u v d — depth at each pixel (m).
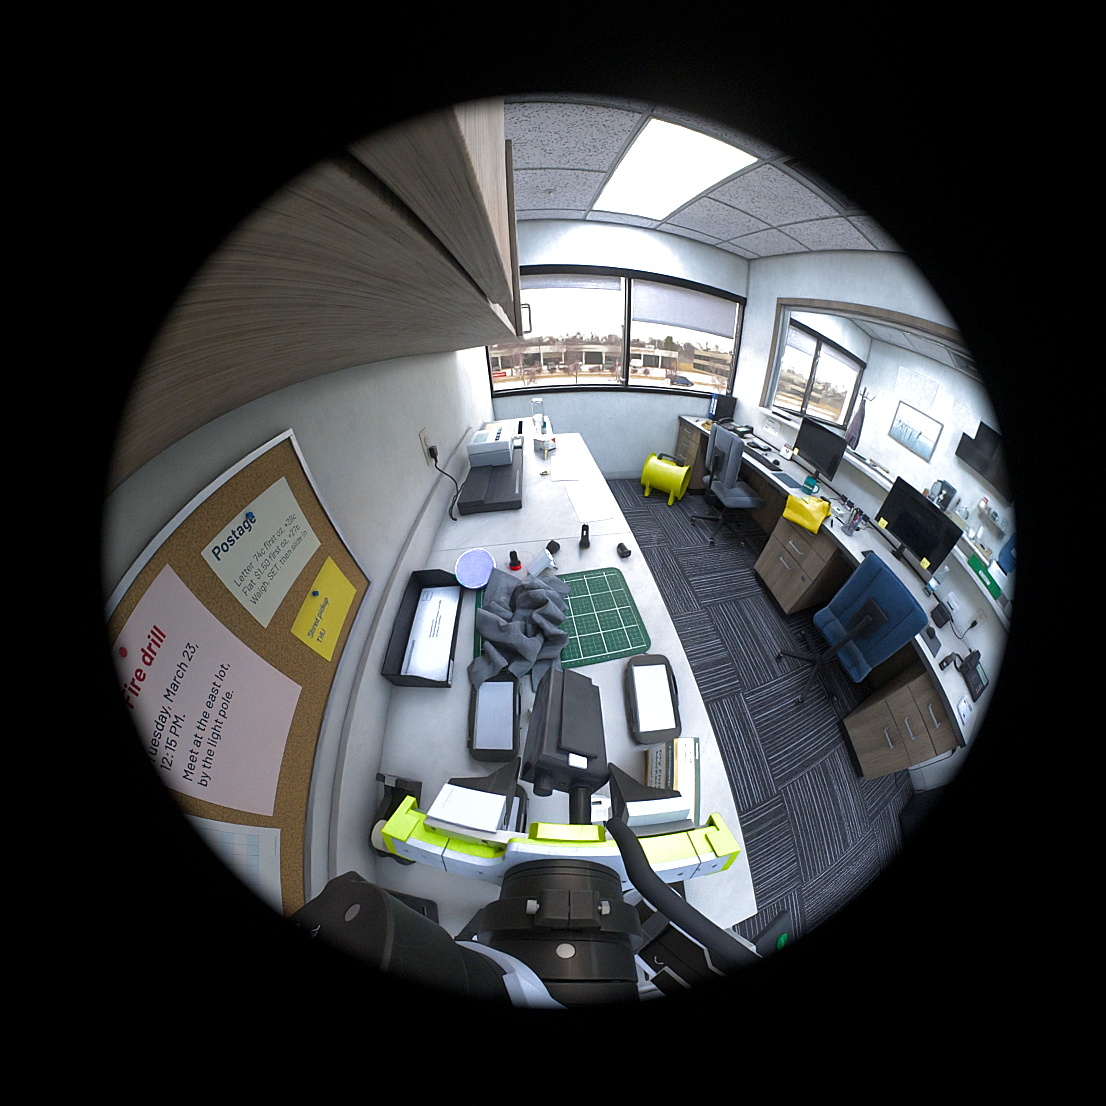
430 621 0.551
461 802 0.099
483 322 0.249
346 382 0.353
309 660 0.252
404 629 0.514
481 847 0.078
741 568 1.822
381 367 0.465
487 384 1.960
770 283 1.142
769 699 1.074
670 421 2.459
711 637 1.425
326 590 0.314
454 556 0.715
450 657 0.488
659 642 0.502
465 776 0.324
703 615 1.547
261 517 0.198
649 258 1.335
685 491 2.686
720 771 0.300
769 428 1.859
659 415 2.411
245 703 0.131
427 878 0.180
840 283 0.572
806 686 0.987
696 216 0.786
